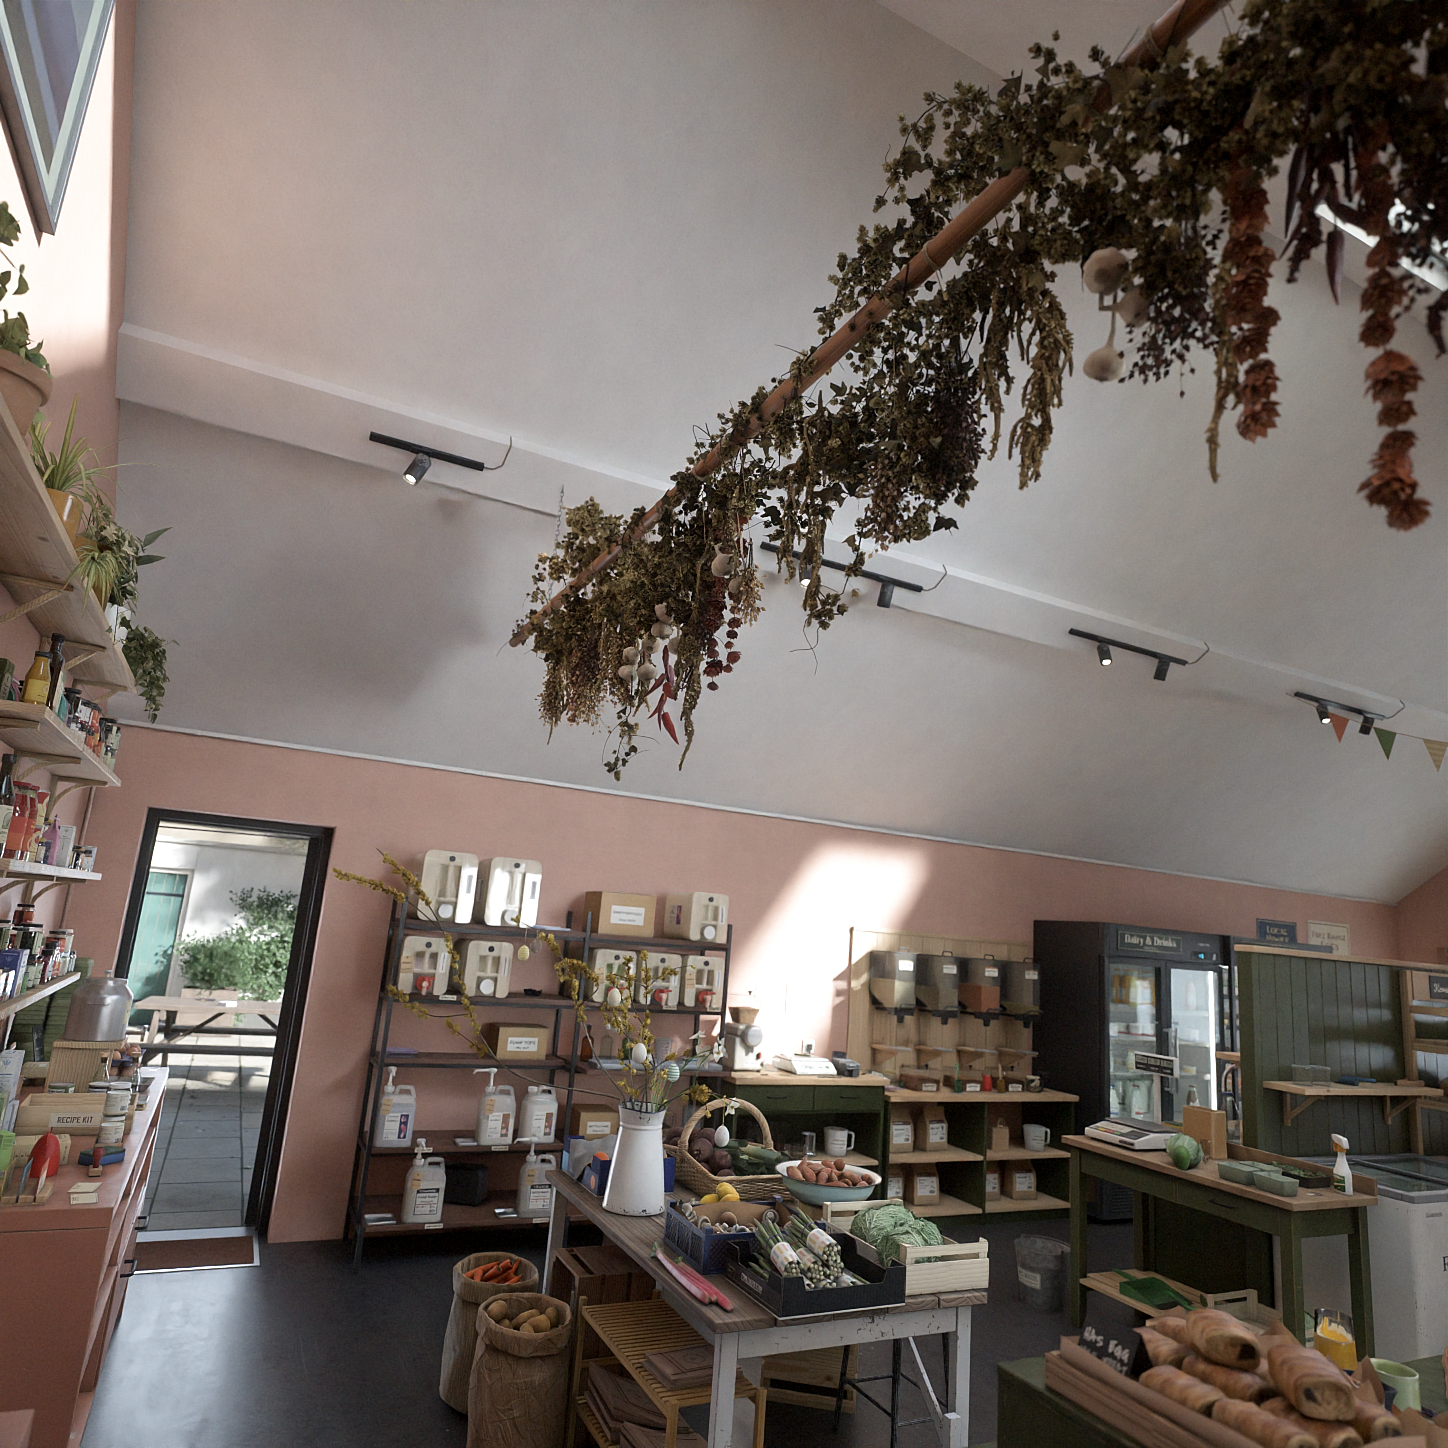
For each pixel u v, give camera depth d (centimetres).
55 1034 387.7
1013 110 169.2
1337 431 518.6
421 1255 484.5
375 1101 480.5
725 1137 300.8
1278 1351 133.7
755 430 240.8
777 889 645.4
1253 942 738.1
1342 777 767.3
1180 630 605.7
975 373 184.3
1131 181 143.3
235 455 408.0
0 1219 217.5
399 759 546.6
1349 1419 123.9
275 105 326.8
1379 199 113.1
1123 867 792.8
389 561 458.4
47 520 221.4
